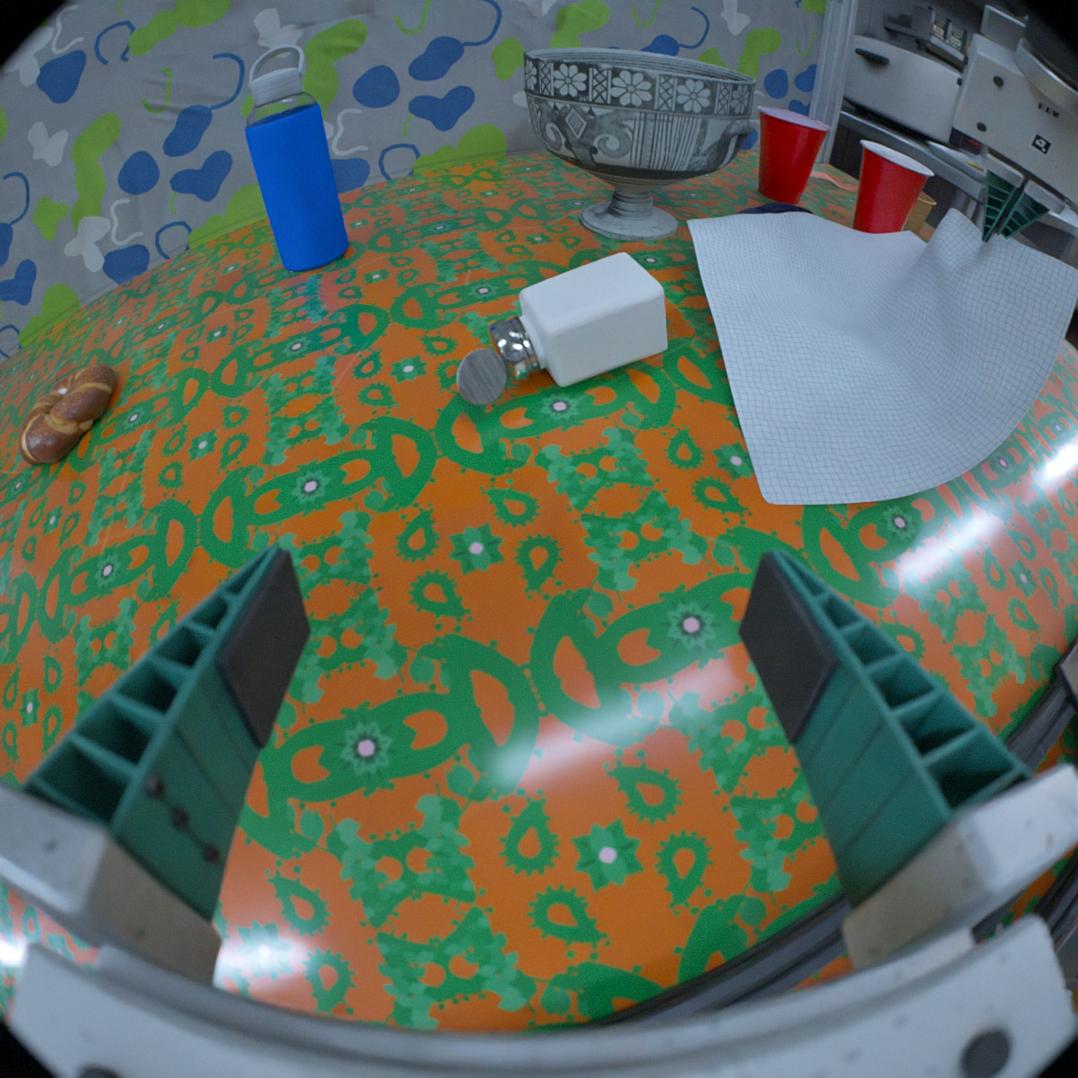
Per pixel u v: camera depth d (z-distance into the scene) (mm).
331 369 335
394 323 362
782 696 89
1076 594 229
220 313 398
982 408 249
